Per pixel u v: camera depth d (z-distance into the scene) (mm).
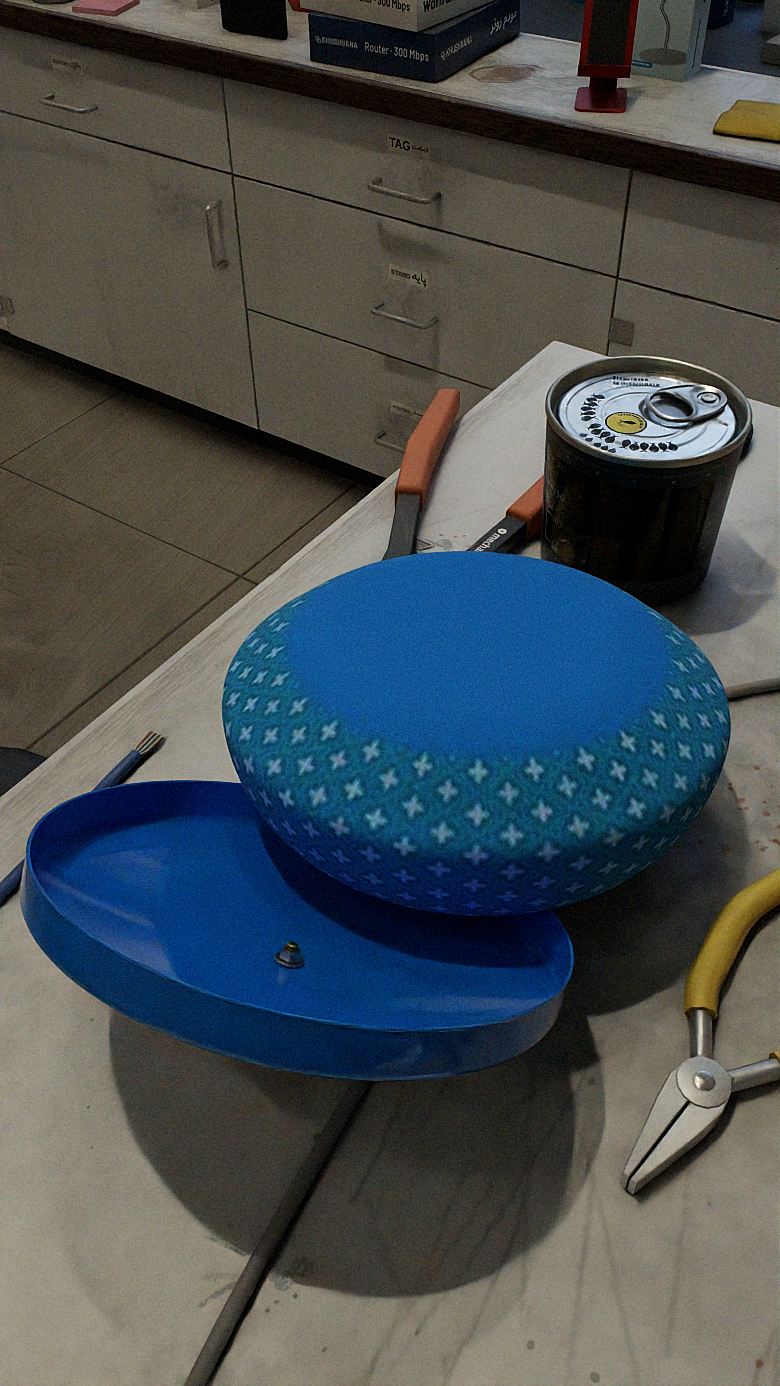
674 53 1525
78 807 378
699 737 382
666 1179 348
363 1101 367
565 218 1535
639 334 1570
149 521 2082
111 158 1951
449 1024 333
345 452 2039
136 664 1815
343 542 575
